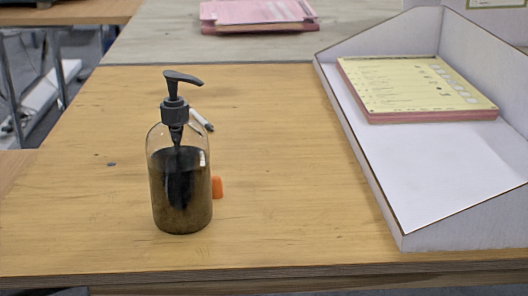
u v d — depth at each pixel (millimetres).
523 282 642
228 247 610
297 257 594
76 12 1807
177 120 586
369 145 830
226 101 999
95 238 625
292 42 1347
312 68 1168
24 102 2954
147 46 1314
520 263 599
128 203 691
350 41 1174
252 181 741
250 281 618
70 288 1701
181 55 1250
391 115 898
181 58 1230
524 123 853
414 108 904
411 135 861
